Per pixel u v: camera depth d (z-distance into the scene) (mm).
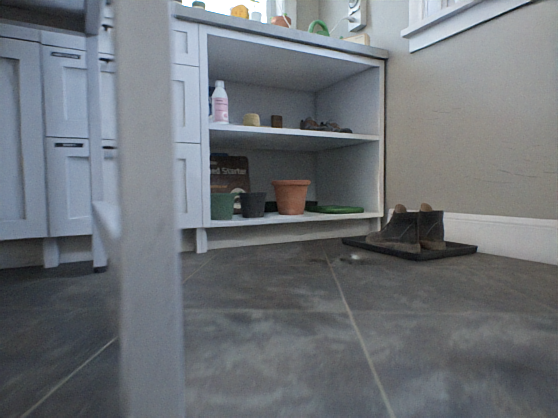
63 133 1125
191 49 1297
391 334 601
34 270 1102
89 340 589
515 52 1208
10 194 1076
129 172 219
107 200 1199
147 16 220
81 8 943
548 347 548
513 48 1213
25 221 1089
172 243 233
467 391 434
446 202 1466
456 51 1402
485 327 627
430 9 1520
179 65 1280
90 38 1020
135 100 218
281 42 1464
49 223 1118
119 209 227
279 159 2142
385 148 1762
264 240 1557
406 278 961
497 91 1266
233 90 1991
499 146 1266
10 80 1064
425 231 1358
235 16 1343
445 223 1456
